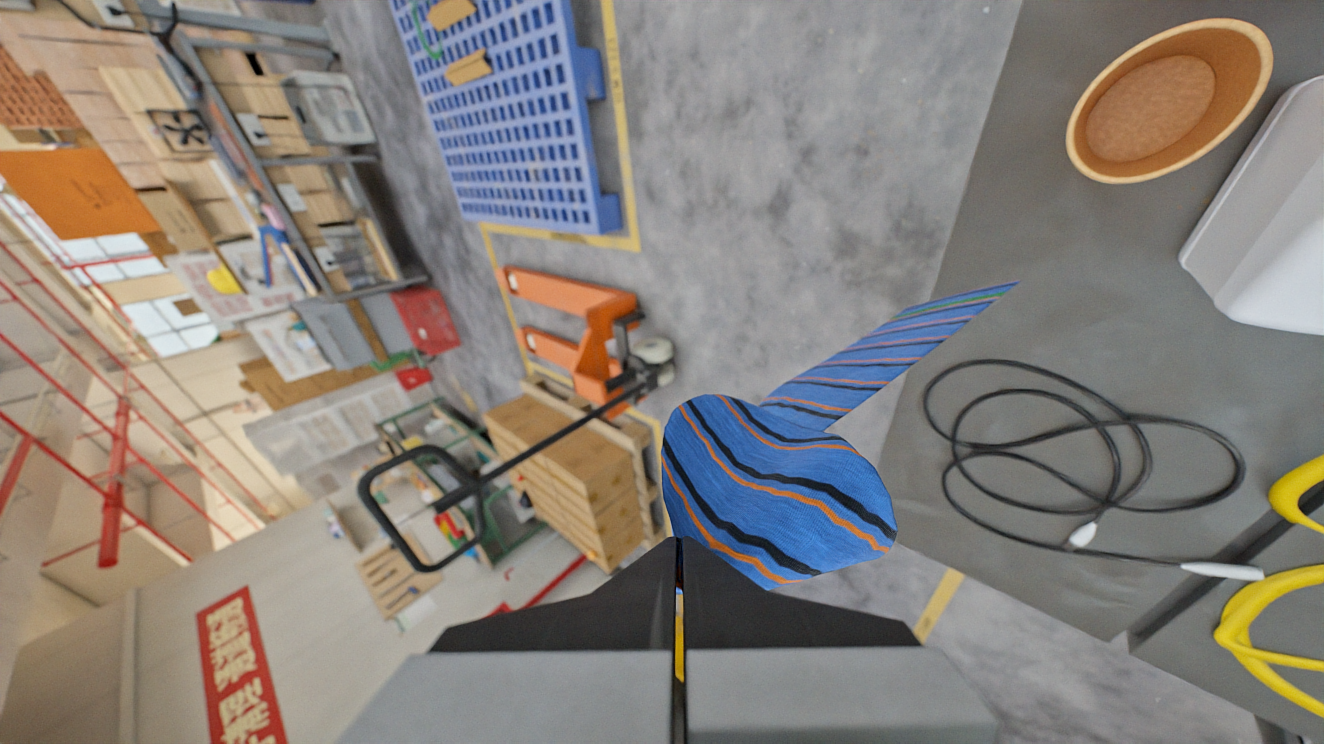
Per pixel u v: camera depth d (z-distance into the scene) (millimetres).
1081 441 359
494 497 3477
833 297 1184
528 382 2721
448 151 1937
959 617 1442
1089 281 307
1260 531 320
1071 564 415
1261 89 197
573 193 1547
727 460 153
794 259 1206
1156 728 1169
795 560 116
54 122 3351
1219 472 311
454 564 3807
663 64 1183
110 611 3558
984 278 349
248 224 2904
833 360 245
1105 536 382
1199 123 239
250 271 3216
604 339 1657
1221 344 280
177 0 3035
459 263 2810
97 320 8122
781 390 227
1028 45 273
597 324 1601
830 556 119
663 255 1539
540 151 1531
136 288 10459
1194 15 229
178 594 3672
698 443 153
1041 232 312
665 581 81
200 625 3403
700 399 169
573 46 1221
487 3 1364
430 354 3436
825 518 117
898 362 194
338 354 3214
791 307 1289
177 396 8049
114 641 3323
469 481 1100
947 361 399
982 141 309
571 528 2500
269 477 9591
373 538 4117
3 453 3791
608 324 1647
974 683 1546
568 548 3901
